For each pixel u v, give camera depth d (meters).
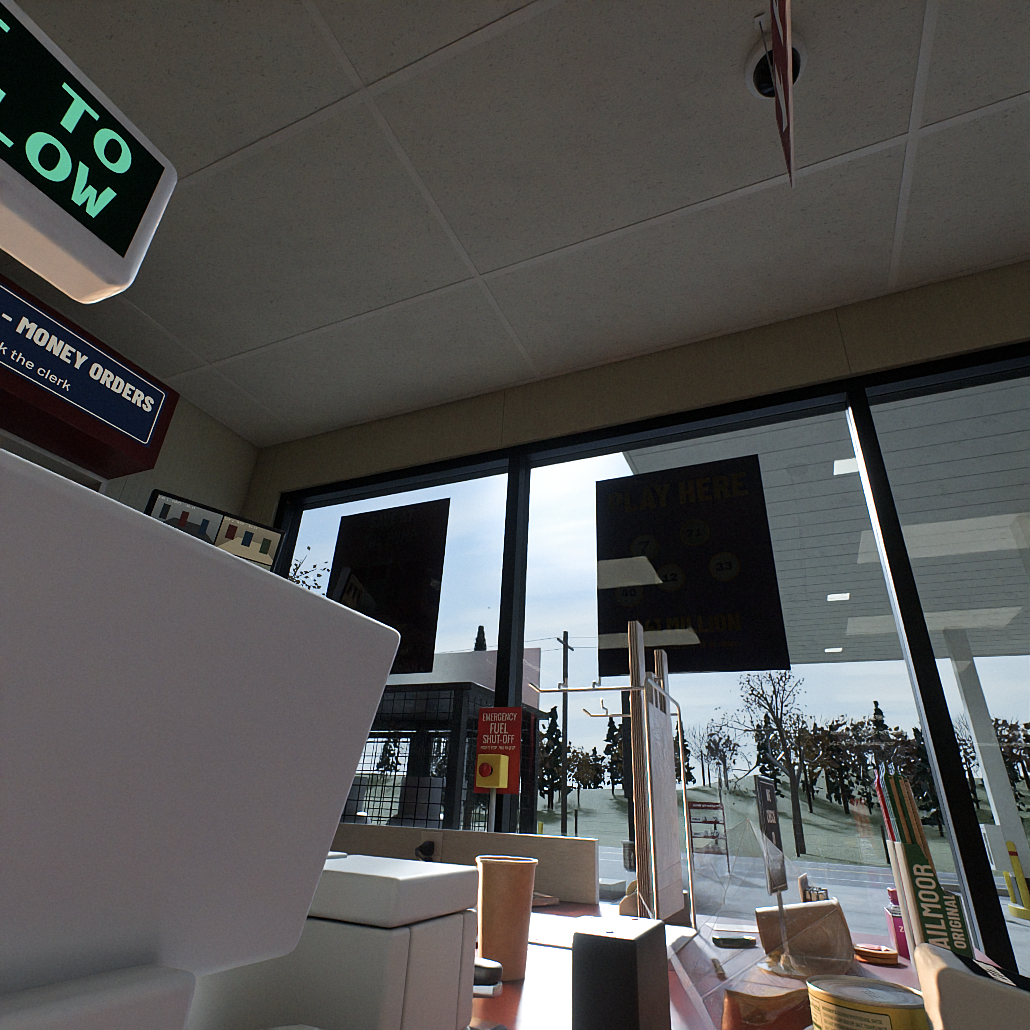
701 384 2.110
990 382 1.839
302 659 0.339
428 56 1.401
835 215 1.722
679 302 2.034
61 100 0.254
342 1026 0.434
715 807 14.702
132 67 1.456
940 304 1.879
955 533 7.850
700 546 1.947
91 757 0.246
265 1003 0.464
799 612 11.069
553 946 0.992
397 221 1.800
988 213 1.699
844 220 1.735
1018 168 1.583
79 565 0.236
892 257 1.838
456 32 1.358
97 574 0.242
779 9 0.966
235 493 2.827
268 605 0.316
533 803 2.604
